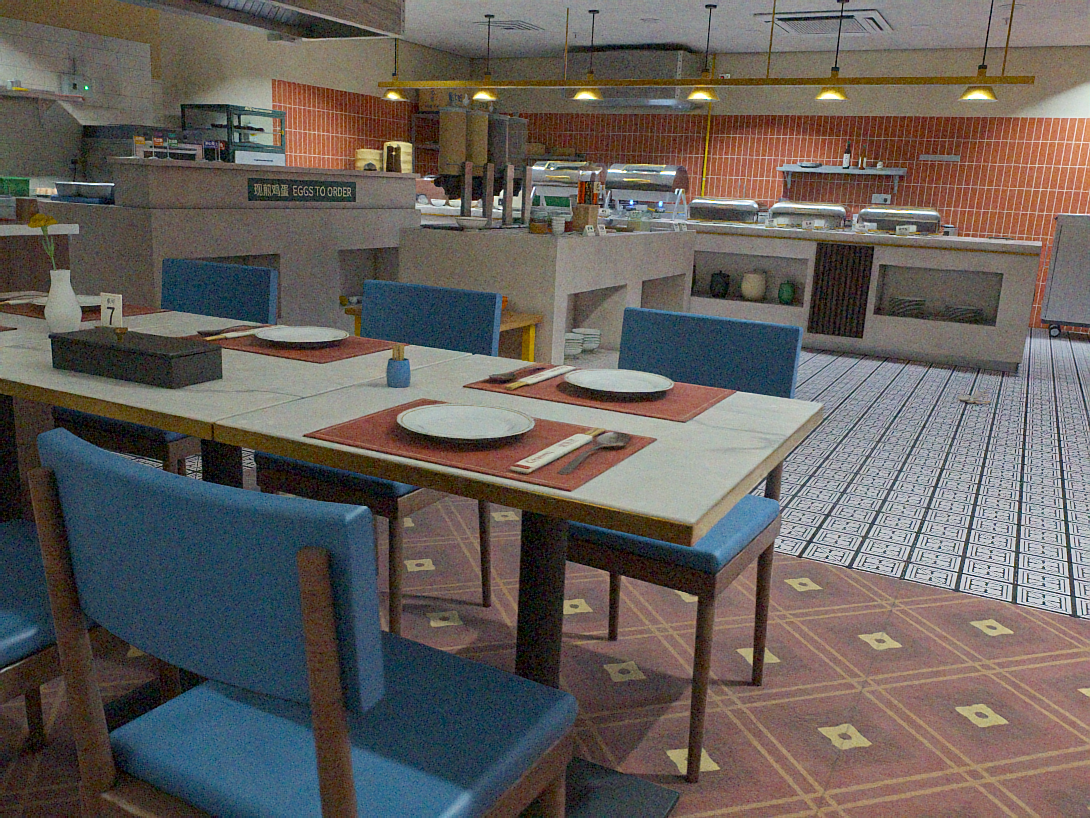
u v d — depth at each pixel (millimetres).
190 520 789
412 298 2389
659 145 10143
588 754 1849
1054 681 2222
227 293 2682
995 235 8806
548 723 1121
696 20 7899
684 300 5416
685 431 1370
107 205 4518
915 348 6623
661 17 7838
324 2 5214
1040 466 4075
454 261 4106
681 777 1790
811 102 9338
